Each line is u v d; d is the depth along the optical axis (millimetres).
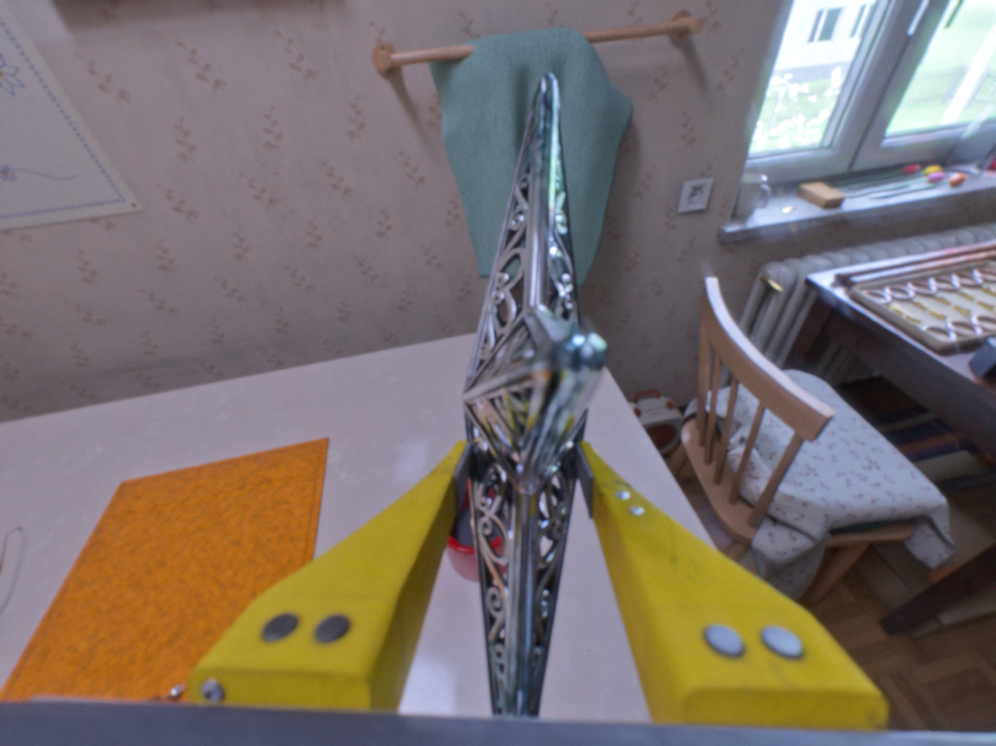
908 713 980
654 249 1132
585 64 742
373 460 618
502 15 743
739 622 55
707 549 72
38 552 547
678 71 860
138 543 541
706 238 1144
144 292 931
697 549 72
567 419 53
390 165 865
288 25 695
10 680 435
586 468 112
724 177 1036
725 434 843
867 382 1765
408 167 874
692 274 1216
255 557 515
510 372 60
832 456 859
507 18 748
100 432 707
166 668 432
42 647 456
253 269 947
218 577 500
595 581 467
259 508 567
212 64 707
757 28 838
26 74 669
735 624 55
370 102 787
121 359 1025
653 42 817
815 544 803
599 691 394
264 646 52
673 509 524
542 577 110
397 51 746
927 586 1062
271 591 62
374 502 565
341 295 1033
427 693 403
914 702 994
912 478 806
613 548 82
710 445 965
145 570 513
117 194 800
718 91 901
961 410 842
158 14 656
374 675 50
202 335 1027
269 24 690
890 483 803
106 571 516
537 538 106
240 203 854
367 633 54
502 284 130
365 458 622
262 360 1109
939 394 876
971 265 1024
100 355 1007
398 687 59
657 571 66
